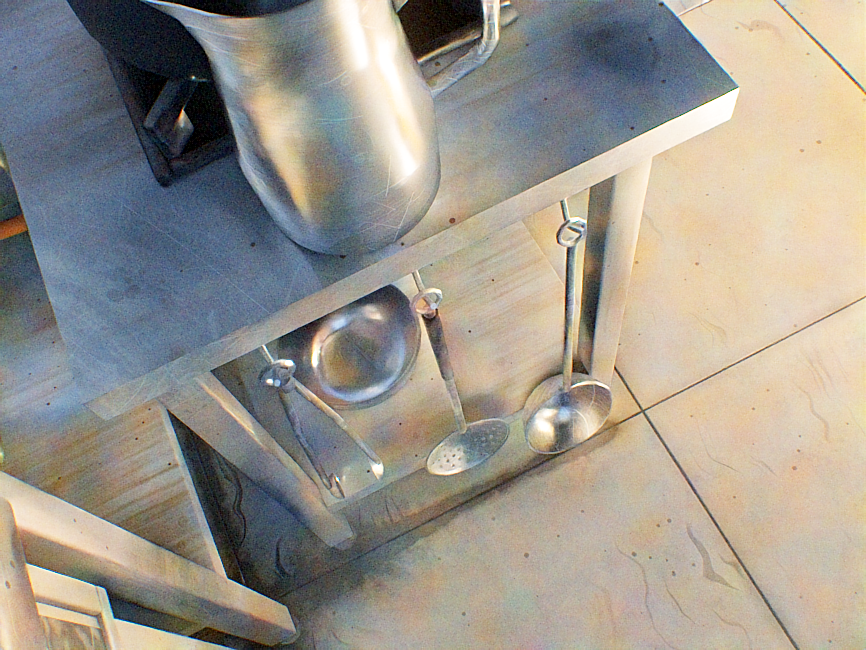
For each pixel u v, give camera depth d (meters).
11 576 0.394
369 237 0.504
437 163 0.514
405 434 1.020
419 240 0.522
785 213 1.308
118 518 0.914
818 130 1.363
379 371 1.057
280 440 1.036
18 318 1.038
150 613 0.867
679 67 0.553
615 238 0.745
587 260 0.820
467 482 1.190
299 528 1.192
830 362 1.199
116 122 0.593
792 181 1.330
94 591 0.571
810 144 1.354
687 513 1.136
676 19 0.570
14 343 1.024
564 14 0.584
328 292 0.522
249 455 0.776
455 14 0.688
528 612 1.108
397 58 0.427
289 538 1.188
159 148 0.559
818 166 1.335
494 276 1.096
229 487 1.230
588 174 0.545
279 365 0.603
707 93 0.542
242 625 0.937
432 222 0.526
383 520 1.182
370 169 0.453
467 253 1.115
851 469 1.134
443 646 1.103
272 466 0.820
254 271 0.527
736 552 1.108
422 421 1.024
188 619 0.828
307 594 1.152
